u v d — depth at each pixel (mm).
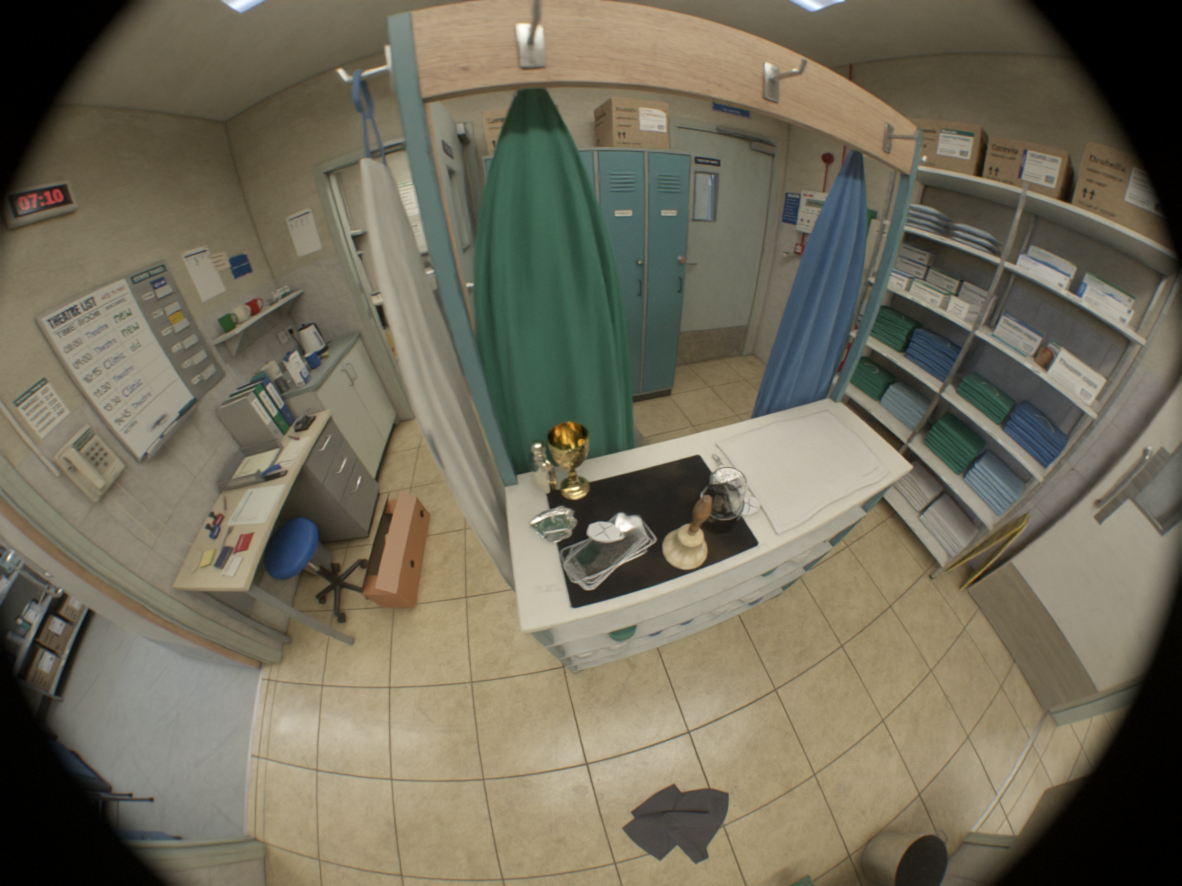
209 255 891
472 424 624
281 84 712
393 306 313
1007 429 674
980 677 532
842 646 947
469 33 180
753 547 494
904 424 1294
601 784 712
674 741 814
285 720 737
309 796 503
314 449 1253
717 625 1161
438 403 421
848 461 610
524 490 644
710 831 513
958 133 452
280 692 835
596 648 734
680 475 641
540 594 469
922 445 1156
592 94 1329
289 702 811
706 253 2210
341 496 1403
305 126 977
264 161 992
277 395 1244
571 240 434
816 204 1627
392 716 878
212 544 734
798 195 1797
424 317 400
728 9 704
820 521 509
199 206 744
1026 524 590
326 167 1187
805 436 691
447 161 955
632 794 672
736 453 671
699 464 660
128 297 456
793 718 780
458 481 474
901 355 1230
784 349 666
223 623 737
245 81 522
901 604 989
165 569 549
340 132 1092
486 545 576
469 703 962
